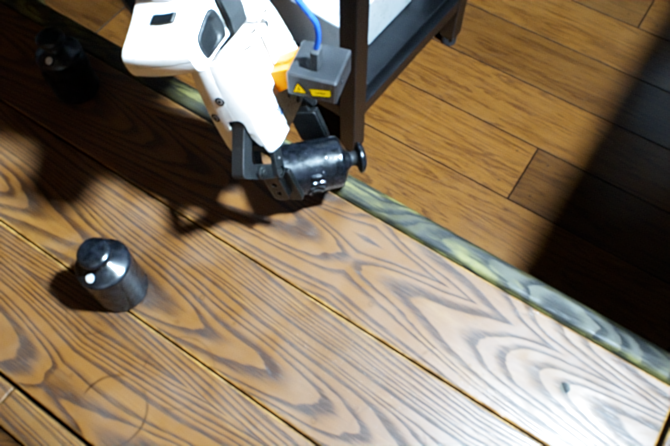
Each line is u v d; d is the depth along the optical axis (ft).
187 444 1.844
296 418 1.874
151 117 2.407
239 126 1.721
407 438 1.843
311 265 2.108
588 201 3.904
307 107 2.010
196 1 1.419
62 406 1.900
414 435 1.847
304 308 2.036
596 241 3.774
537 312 2.020
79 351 1.980
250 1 1.511
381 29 3.906
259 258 2.122
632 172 3.999
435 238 2.149
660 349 1.962
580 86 4.330
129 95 2.459
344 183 2.038
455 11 4.175
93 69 2.445
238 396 1.907
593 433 1.843
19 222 2.200
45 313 2.040
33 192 2.256
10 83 2.495
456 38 4.494
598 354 1.953
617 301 3.594
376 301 2.044
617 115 4.210
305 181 1.986
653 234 3.791
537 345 1.969
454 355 1.957
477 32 4.577
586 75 4.375
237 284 2.079
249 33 1.603
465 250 2.126
